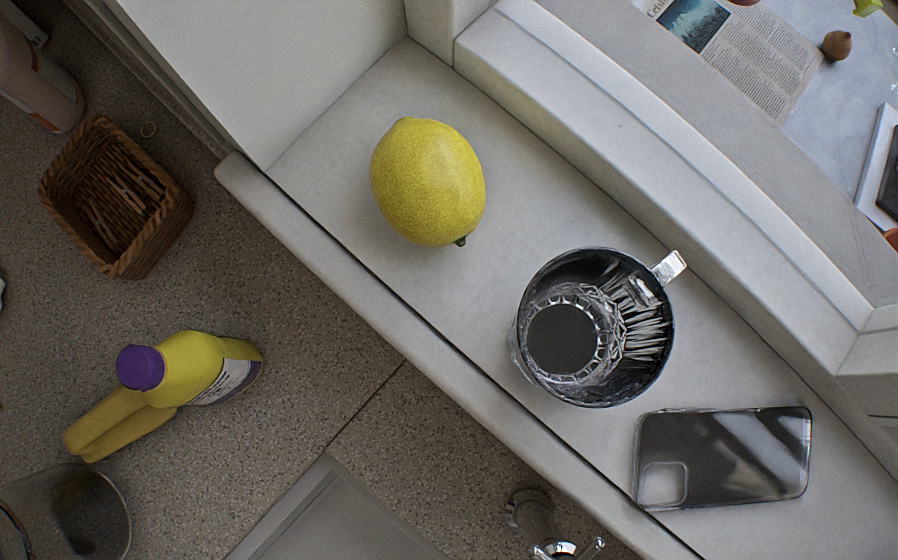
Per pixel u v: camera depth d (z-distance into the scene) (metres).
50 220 0.650
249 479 0.609
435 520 0.605
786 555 0.425
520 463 0.615
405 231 0.414
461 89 0.481
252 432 0.617
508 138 0.475
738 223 0.418
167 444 0.613
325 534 0.839
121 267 0.573
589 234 0.464
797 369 0.442
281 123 0.436
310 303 0.638
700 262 0.436
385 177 0.406
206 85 0.327
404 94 0.480
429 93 0.480
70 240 0.646
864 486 0.433
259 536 0.636
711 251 0.415
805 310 0.409
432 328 0.459
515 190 0.468
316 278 0.642
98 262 0.576
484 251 0.461
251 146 0.424
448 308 0.454
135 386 0.404
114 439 0.577
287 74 0.392
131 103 0.673
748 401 0.445
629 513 0.435
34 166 0.661
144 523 0.598
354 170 0.470
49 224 0.649
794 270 0.413
